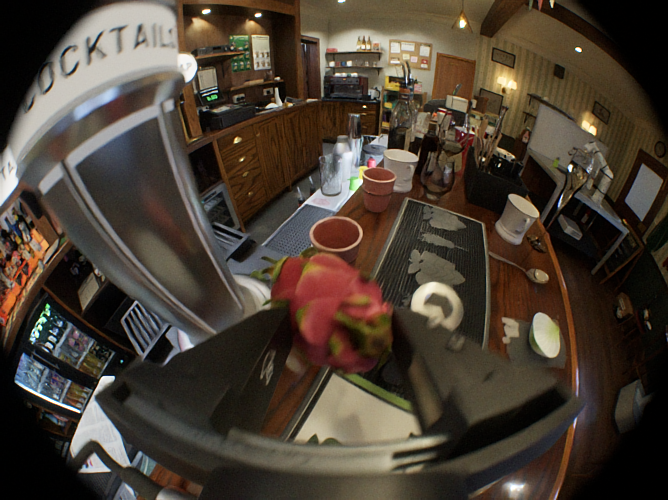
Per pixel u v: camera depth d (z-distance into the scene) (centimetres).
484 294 28.8
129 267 8.8
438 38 182.0
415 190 51.8
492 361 5.5
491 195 43.4
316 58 252.9
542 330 22.3
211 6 65.4
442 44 187.3
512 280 31.1
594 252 138.8
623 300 88.8
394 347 10.2
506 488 7.3
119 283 9.4
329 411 18.4
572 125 128.2
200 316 16.2
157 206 9.2
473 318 25.6
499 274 32.3
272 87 206.5
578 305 117.7
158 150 8.0
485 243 36.2
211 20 86.2
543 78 134.1
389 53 234.2
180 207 11.2
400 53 227.7
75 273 70.5
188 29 76.2
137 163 6.9
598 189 95.2
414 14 161.1
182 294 13.4
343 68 284.5
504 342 23.3
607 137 104.6
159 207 9.4
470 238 37.4
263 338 7.9
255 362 6.2
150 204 8.7
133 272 9.3
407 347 8.1
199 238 13.9
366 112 298.8
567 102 130.9
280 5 108.9
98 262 7.4
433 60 215.3
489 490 8.2
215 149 129.6
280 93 165.2
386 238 39.0
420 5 128.9
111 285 106.9
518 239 37.1
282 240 63.3
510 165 40.0
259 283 30.0
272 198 228.2
